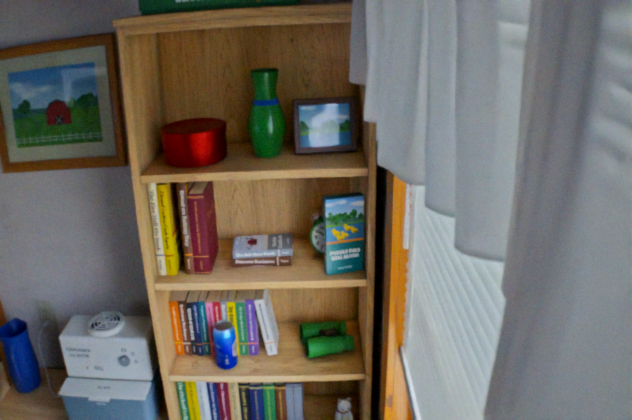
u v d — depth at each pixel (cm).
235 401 158.7
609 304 13.2
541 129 17.3
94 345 152.4
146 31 118.0
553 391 14.9
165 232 140.0
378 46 69.3
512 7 28.8
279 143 139.4
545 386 15.4
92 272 171.3
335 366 152.7
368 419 153.8
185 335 156.5
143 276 171.6
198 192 139.0
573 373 14.3
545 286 15.5
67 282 172.6
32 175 160.1
